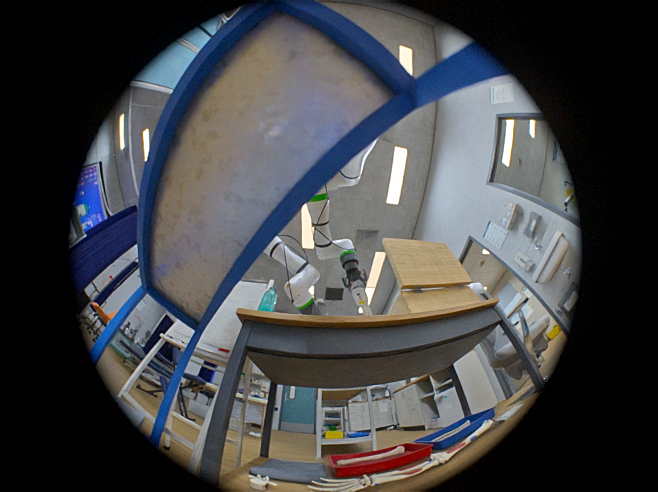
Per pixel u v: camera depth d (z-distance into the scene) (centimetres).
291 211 22.6
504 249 111.1
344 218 324.7
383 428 222.1
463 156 161.7
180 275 34.8
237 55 10.3
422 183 277.1
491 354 54.9
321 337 46.9
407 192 290.1
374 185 286.4
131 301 28.3
